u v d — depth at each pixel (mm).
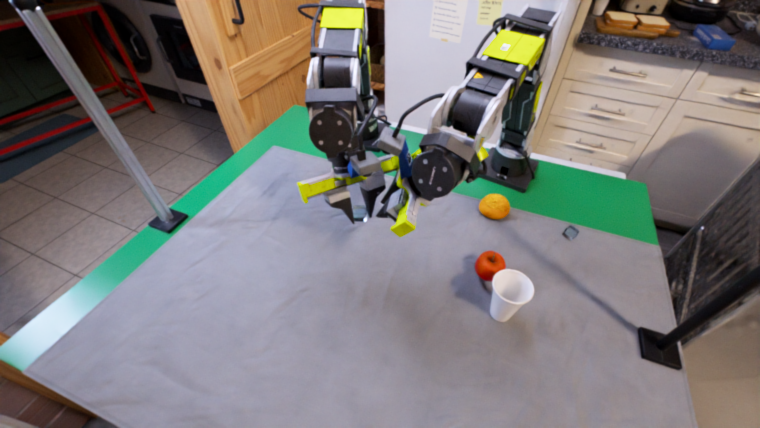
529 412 541
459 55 1474
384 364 588
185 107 2661
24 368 572
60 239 1727
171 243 762
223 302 664
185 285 688
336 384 564
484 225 820
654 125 1491
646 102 1446
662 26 1284
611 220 842
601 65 1428
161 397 545
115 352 593
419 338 622
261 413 532
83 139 2335
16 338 607
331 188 586
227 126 1487
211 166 2160
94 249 1688
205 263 726
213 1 1093
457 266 735
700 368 1014
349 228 804
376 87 1944
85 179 2049
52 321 631
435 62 1535
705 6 1347
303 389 558
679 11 1451
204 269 716
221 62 1255
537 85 655
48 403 1035
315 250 757
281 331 625
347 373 577
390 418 531
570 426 529
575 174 966
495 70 480
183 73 2375
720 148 1458
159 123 2494
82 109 2608
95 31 2453
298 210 842
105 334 615
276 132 1082
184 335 616
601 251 772
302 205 854
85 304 656
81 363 579
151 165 2155
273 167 957
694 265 1299
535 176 956
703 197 1618
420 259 746
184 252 745
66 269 1604
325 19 586
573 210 864
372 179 605
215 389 555
